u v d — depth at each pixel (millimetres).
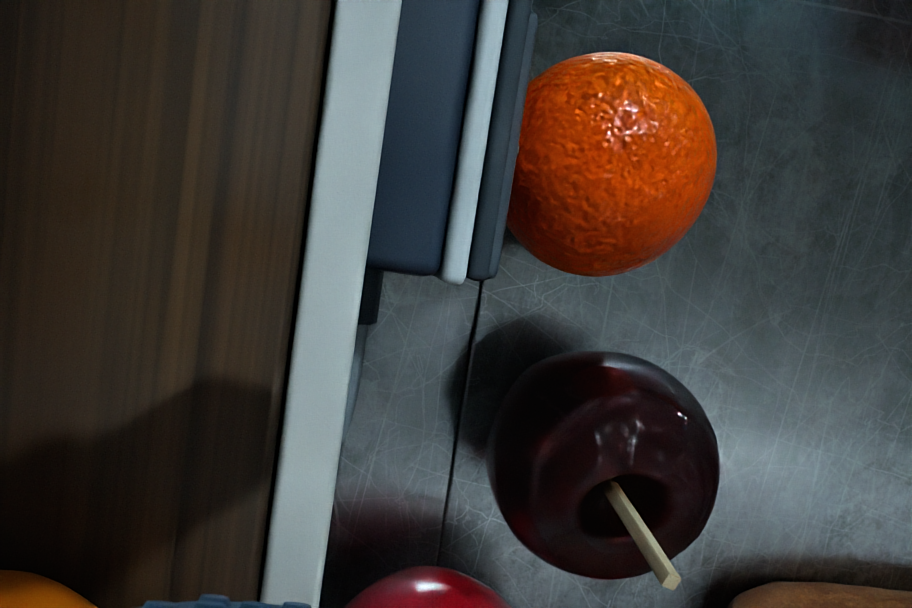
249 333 182
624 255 281
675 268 372
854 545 417
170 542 186
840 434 404
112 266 174
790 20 363
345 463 356
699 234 372
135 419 180
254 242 179
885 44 374
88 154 169
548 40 343
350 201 182
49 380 175
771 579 410
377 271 290
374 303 294
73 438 178
